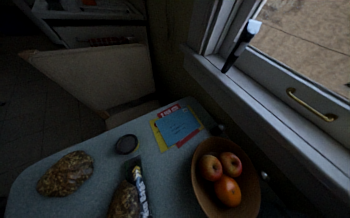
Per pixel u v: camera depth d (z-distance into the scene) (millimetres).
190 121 420
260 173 282
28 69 1288
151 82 616
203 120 443
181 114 433
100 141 325
